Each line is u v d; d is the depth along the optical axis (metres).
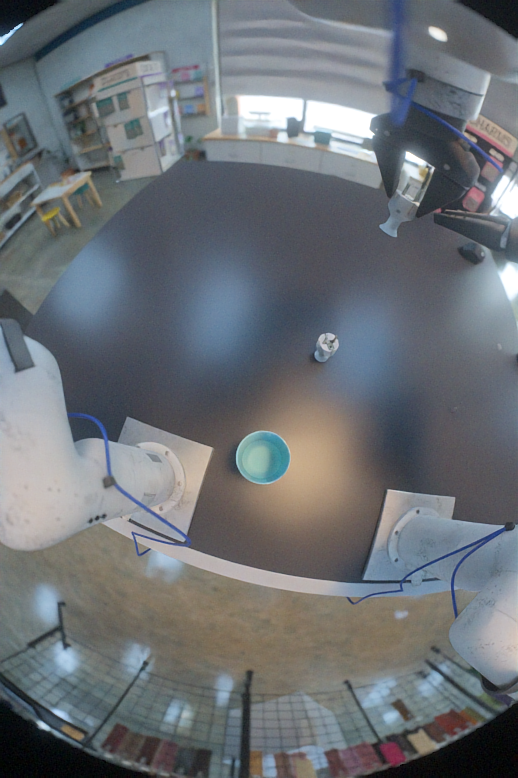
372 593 0.298
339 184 0.773
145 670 0.617
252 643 0.784
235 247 0.593
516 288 1.872
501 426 0.411
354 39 0.737
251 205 0.679
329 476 0.388
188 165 0.842
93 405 0.427
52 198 1.595
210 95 1.764
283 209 0.672
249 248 0.591
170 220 0.651
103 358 0.467
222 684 0.619
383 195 0.765
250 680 0.598
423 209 0.202
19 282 1.761
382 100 1.389
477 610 0.085
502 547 0.132
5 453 0.094
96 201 2.130
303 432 0.417
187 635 0.790
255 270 0.559
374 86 1.255
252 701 0.543
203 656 0.726
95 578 0.885
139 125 0.808
